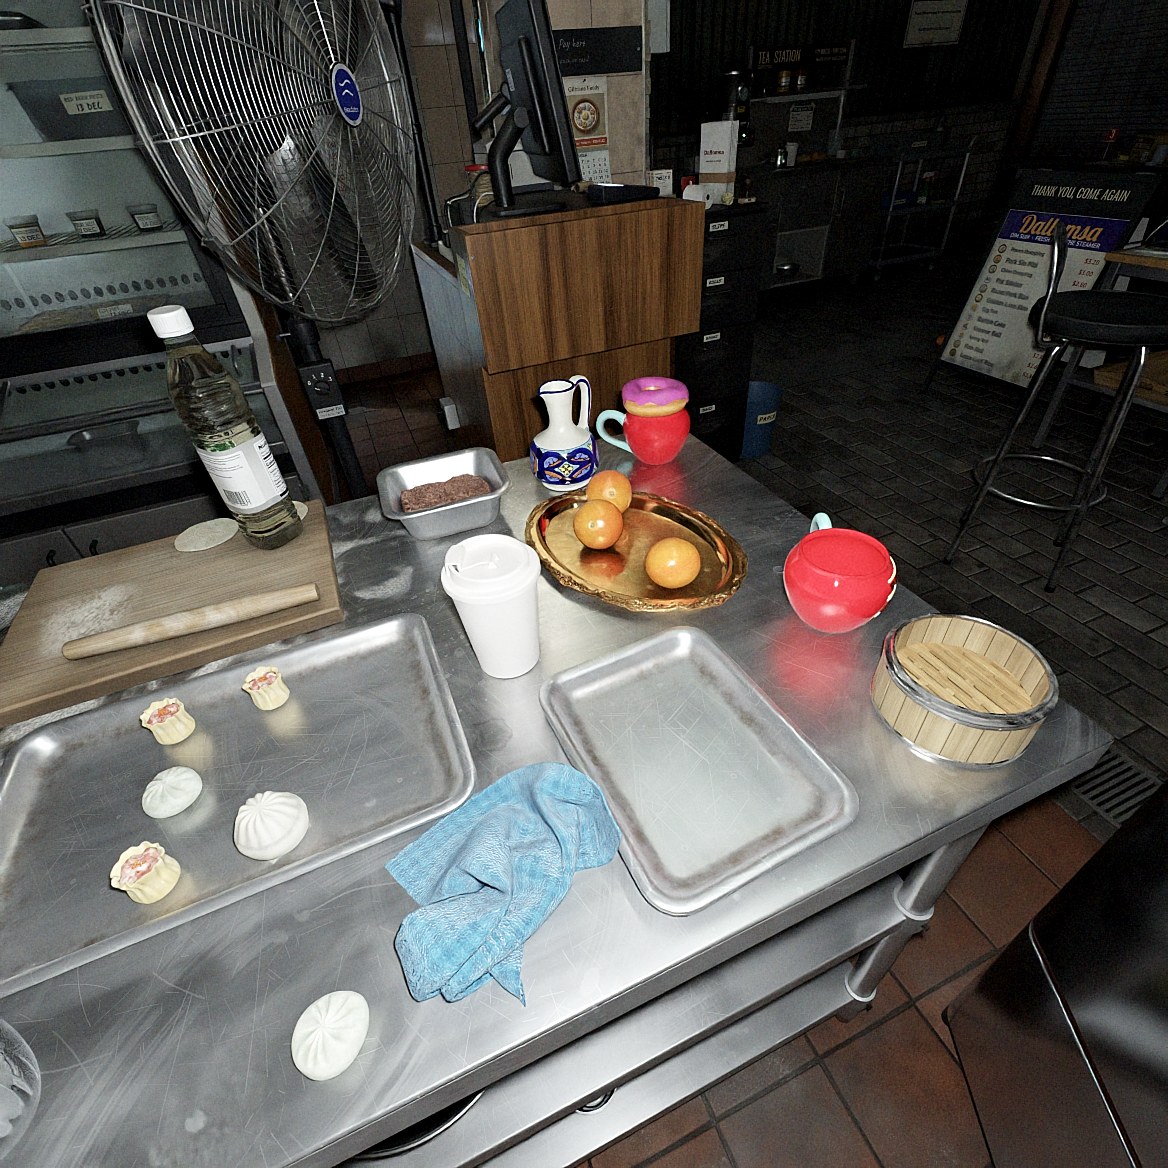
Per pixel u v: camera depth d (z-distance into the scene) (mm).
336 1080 360
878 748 513
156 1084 365
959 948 1113
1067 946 708
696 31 3987
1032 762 492
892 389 3187
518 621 557
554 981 393
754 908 419
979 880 1205
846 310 4388
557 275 1296
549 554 765
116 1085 366
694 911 401
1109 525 2107
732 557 721
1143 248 2070
